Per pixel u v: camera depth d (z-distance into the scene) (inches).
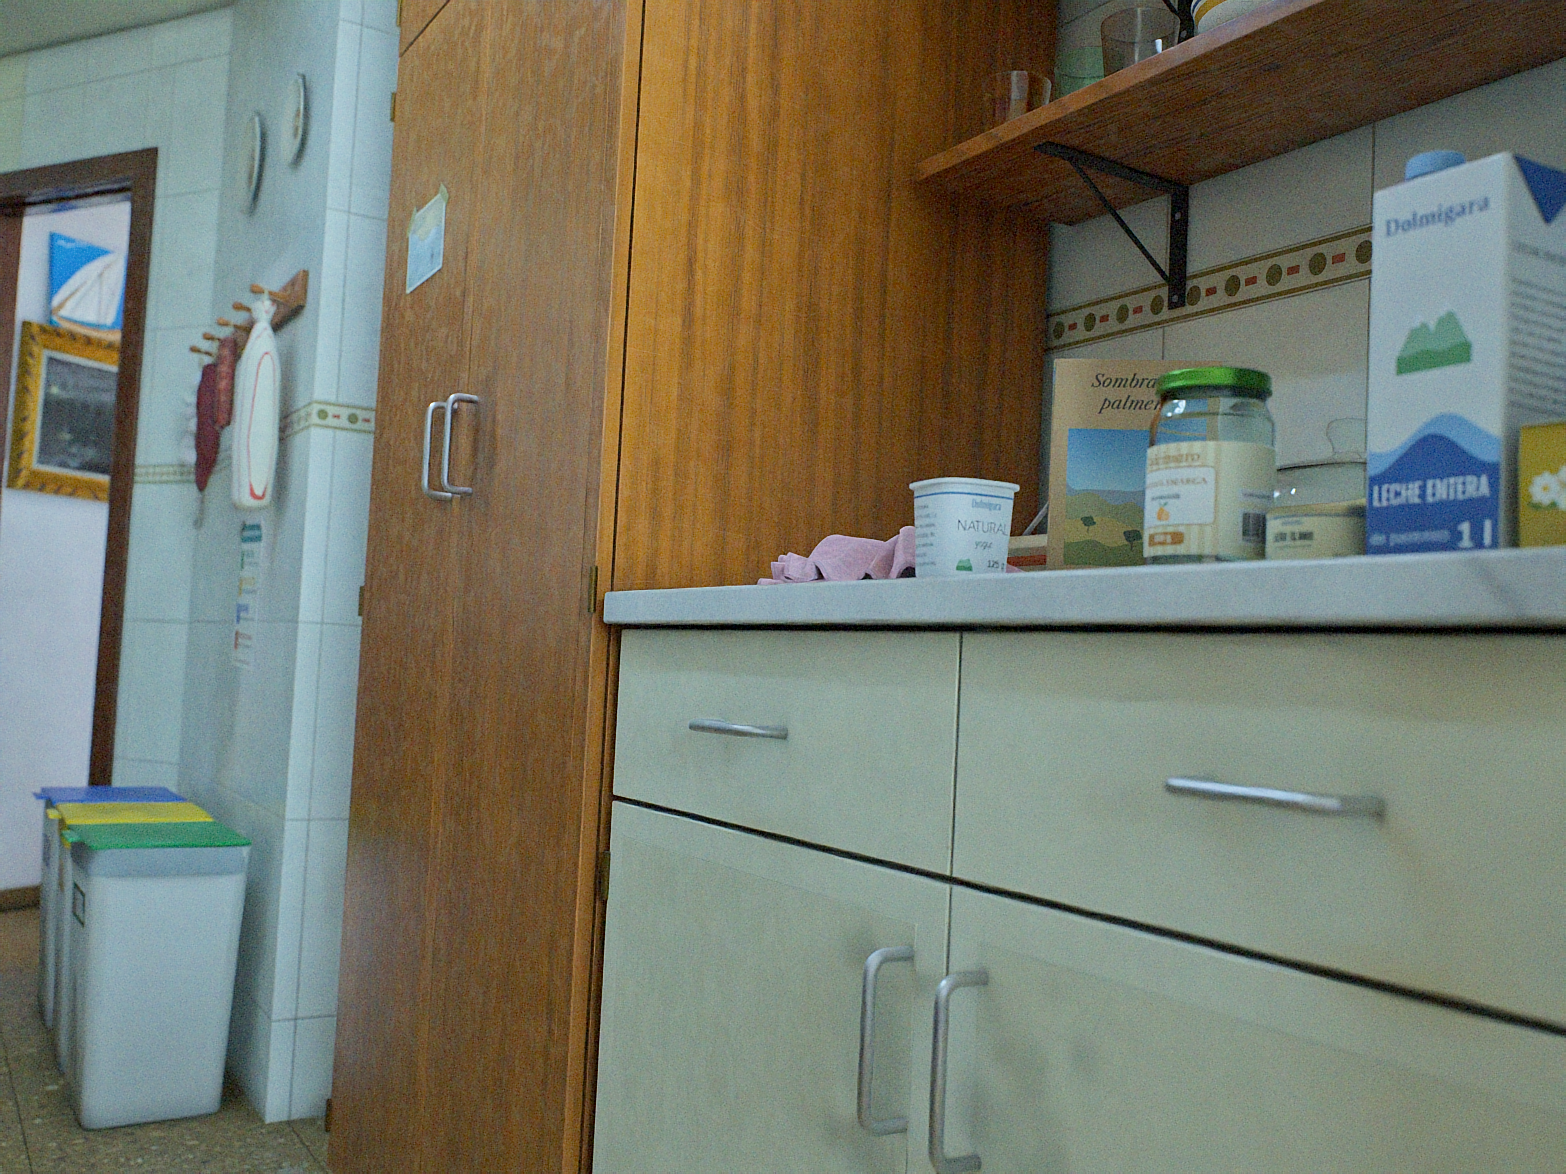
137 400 139.85
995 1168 32.26
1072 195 59.77
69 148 147.72
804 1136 38.94
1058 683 31.65
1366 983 25.09
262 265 116.39
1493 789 22.84
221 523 124.00
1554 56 44.77
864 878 37.43
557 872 52.70
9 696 161.36
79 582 169.32
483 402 63.43
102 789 123.60
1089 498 39.35
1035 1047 31.42
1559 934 21.78
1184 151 54.24
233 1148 89.72
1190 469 30.64
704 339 54.45
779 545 56.12
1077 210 61.65
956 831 34.32
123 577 138.82
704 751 45.37
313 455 97.37
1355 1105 24.54
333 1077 76.55
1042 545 55.99
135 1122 92.99
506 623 59.03
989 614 32.65
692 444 54.06
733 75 55.40
